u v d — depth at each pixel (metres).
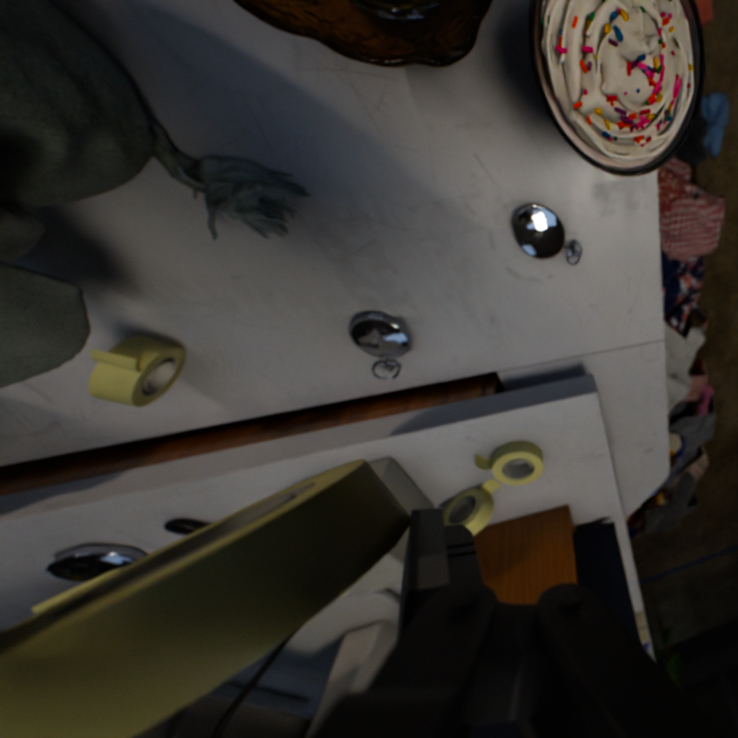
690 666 5.142
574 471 0.443
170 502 0.298
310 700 0.573
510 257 0.329
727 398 1.782
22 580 0.298
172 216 0.243
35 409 0.283
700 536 2.657
